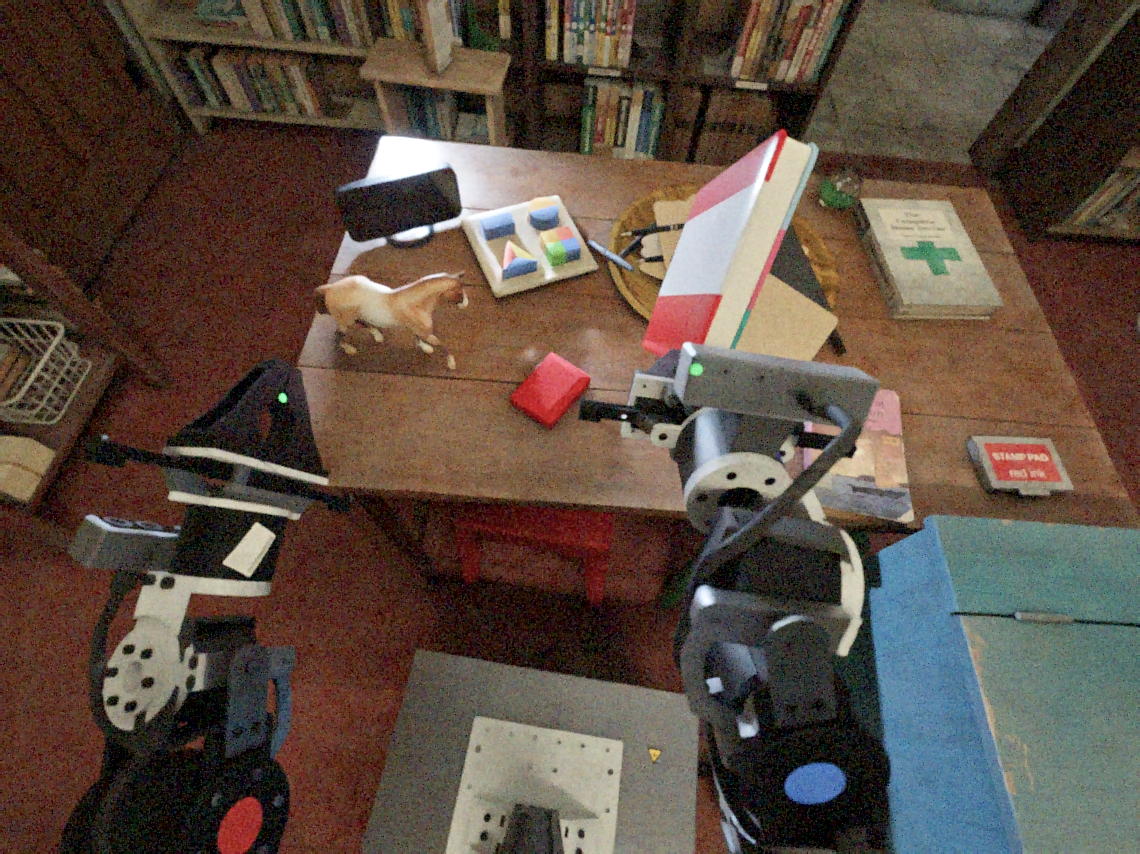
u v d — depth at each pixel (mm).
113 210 1775
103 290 1707
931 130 2382
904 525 650
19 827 1062
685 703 805
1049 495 689
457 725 775
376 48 1553
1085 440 750
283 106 2000
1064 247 2057
